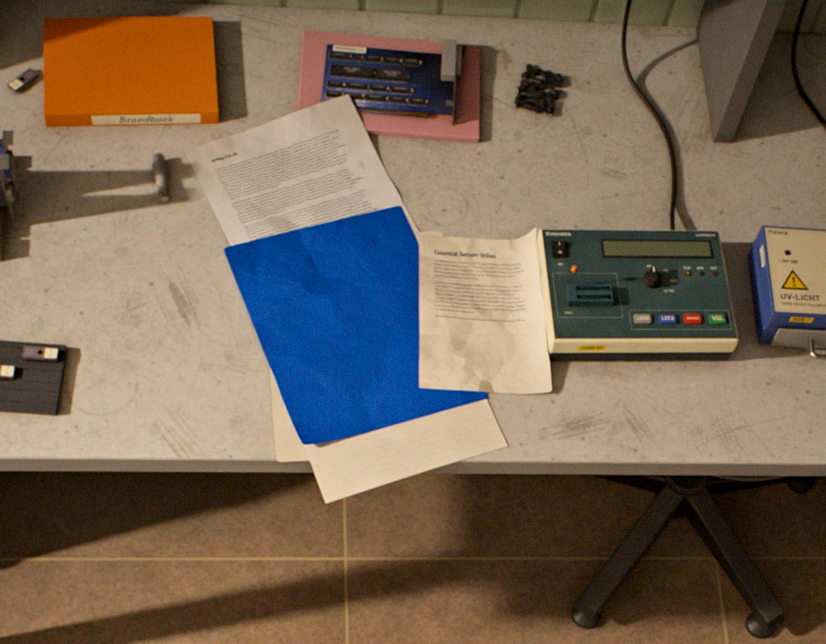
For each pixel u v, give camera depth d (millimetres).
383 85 1904
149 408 1687
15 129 1824
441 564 2493
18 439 1650
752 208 1921
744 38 1823
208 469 1689
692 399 1786
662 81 1992
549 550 2530
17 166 1801
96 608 2382
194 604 2407
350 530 2498
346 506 2515
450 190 1870
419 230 1838
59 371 1682
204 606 2408
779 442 1777
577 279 1779
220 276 1773
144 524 2454
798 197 1938
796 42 1985
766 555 2580
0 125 1823
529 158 1907
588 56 1993
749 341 1832
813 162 1967
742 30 1831
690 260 1812
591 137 1935
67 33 1869
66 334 1713
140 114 1834
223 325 1745
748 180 1939
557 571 2516
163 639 2375
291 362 1731
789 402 1802
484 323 1792
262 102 1890
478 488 2562
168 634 2380
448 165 1886
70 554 2415
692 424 1771
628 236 1815
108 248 1769
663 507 2462
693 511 2474
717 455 1758
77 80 1840
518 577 2502
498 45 1981
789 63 2036
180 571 2427
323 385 1725
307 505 2507
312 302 1770
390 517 2517
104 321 1727
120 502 2465
